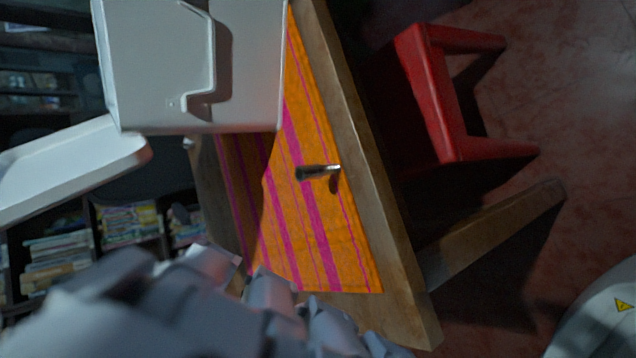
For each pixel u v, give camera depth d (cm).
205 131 34.9
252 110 37.2
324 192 34.7
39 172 38.9
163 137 148.9
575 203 71.5
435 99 54.8
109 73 51.6
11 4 176.2
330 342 6.3
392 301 28.7
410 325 27.3
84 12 198.7
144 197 147.9
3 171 43.8
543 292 79.5
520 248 82.6
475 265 93.8
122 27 26.5
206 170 75.7
